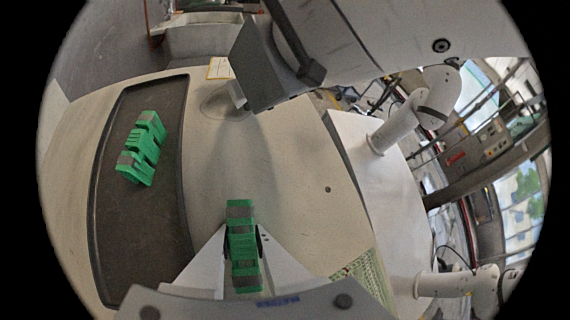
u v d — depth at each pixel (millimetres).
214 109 191
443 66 192
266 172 171
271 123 212
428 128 302
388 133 460
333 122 526
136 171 87
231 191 146
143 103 147
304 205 165
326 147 223
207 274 50
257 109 108
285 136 208
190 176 136
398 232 372
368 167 469
